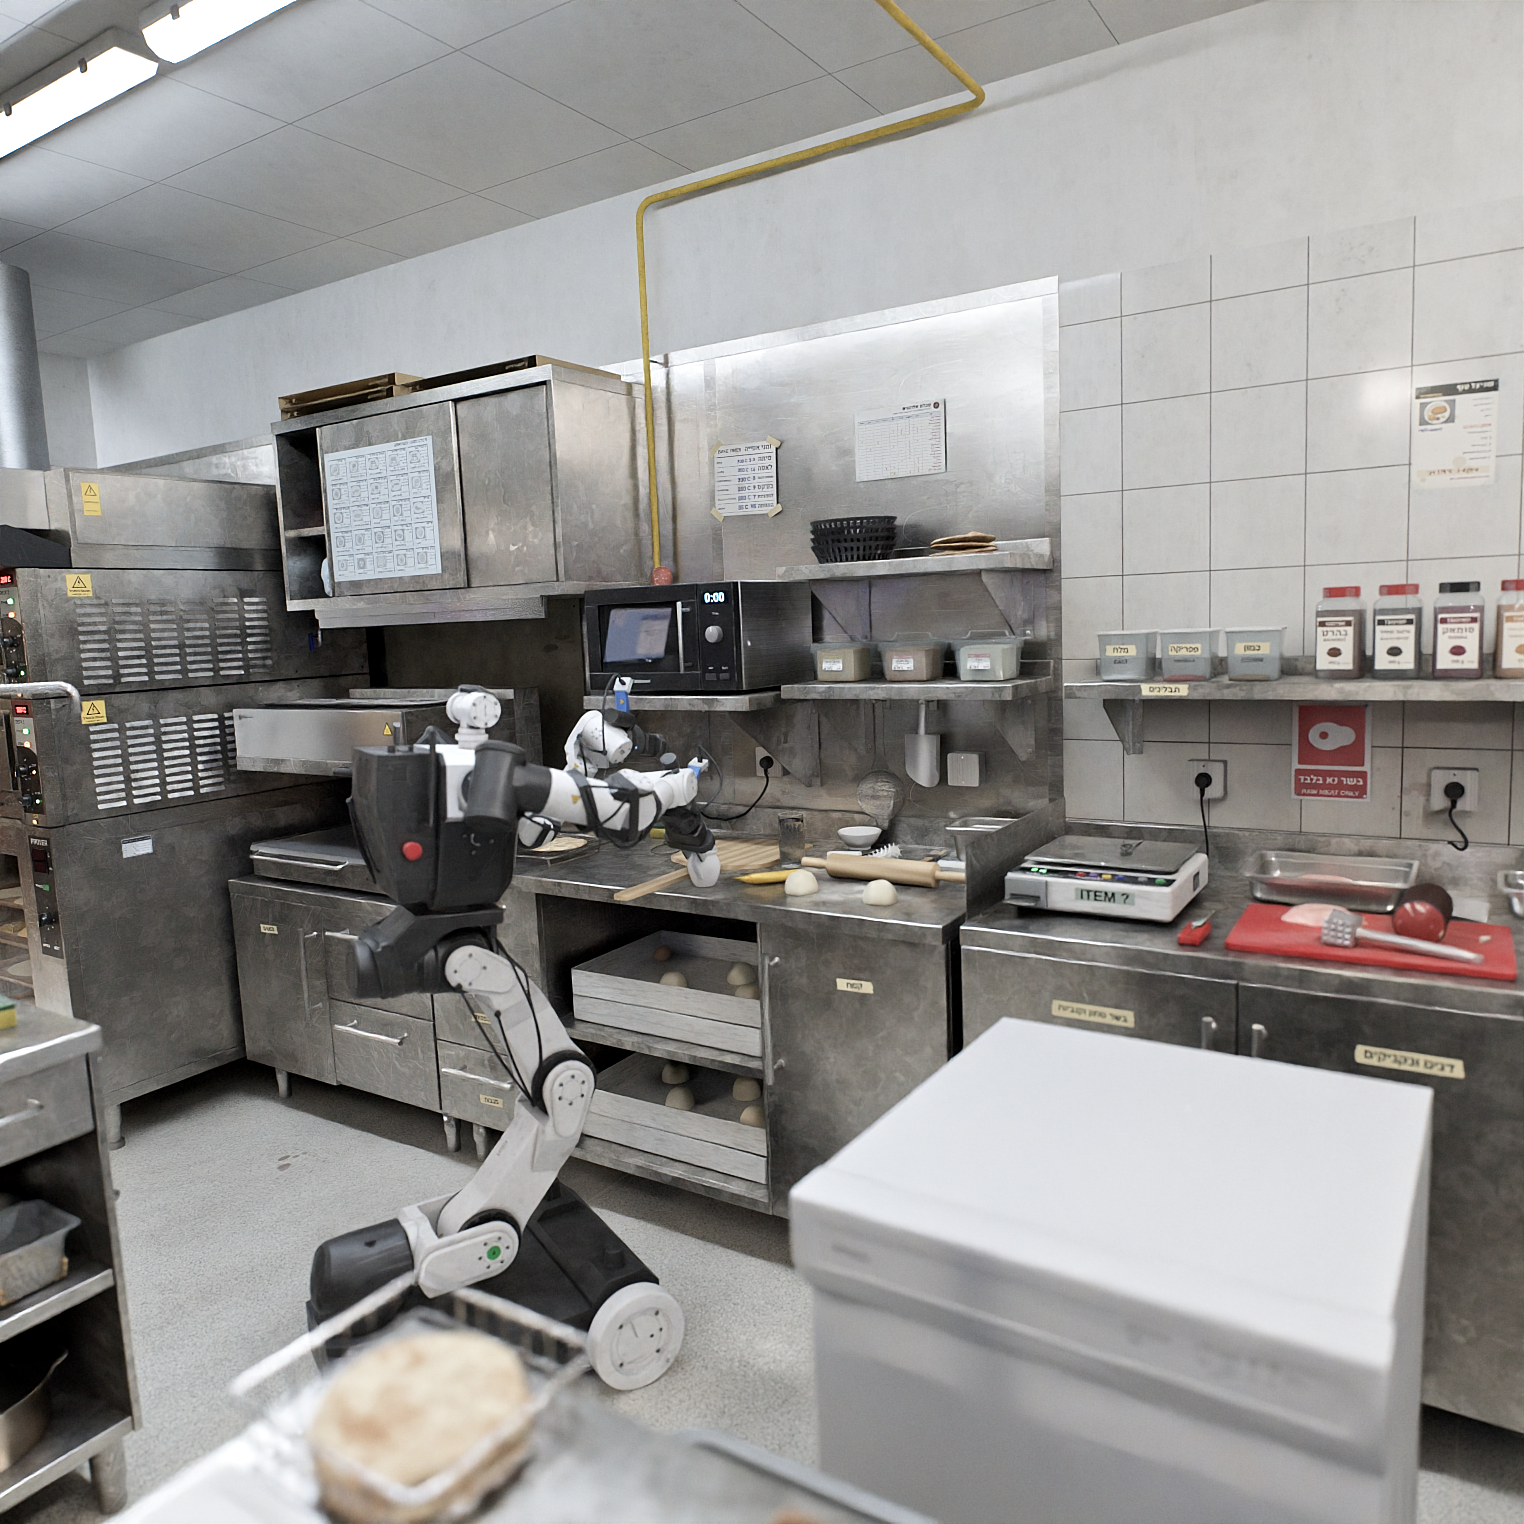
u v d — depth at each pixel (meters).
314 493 3.822
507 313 3.646
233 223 3.445
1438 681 2.173
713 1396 2.243
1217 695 2.376
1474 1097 1.826
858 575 2.747
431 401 3.289
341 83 2.596
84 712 3.296
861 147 2.929
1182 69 2.502
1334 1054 1.932
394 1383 0.891
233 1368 2.385
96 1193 1.950
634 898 2.620
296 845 3.597
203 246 3.635
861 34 2.475
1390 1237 1.161
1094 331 2.674
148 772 3.459
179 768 3.541
